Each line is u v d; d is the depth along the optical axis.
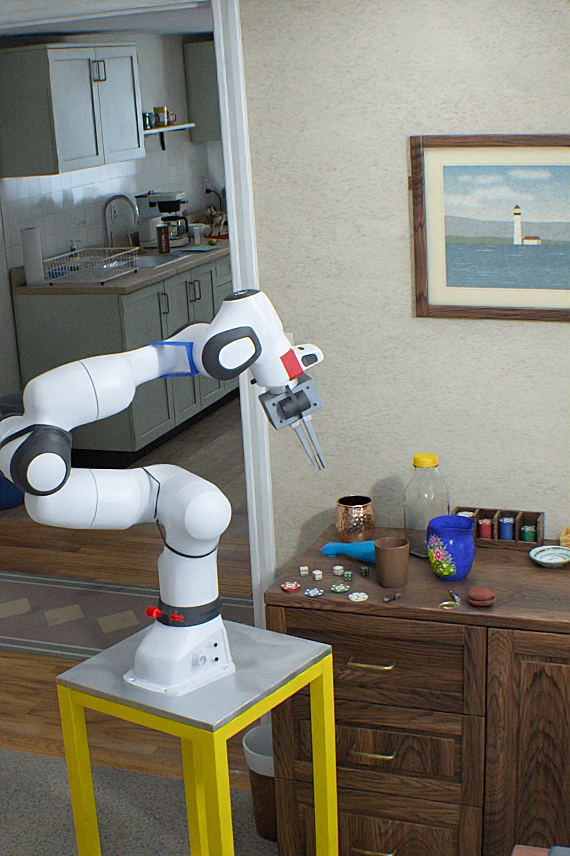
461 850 2.732
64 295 6.270
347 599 2.671
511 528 2.849
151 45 7.564
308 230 2.934
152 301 6.442
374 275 2.901
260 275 3.019
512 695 2.578
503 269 2.761
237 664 2.537
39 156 6.103
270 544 3.210
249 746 3.264
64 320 6.314
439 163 2.747
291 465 3.137
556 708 2.539
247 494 3.202
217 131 8.016
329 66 2.791
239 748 3.725
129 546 5.404
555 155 2.635
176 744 3.779
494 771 2.640
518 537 2.840
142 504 2.436
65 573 5.167
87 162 6.320
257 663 2.534
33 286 6.373
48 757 3.762
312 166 2.881
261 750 3.309
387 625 2.643
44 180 6.602
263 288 3.026
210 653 2.493
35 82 5.988
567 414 2.808
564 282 2.712
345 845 2.859
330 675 2.596
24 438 2.229
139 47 7.431
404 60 2.716
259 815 3.247
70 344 6.341
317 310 2.986
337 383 3.021
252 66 2.865
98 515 2.341
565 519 2.883
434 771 2.703
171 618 2.469
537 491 2.892
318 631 2.725
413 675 2.661
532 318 2.756
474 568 2.770
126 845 3.289
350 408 3.026
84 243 7.013
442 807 2.719
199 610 2.470
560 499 2.874
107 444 6.429
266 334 2.368
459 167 2.731
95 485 2.335
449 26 2.651
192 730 2.349
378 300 2.915
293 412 2.427
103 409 2.276
